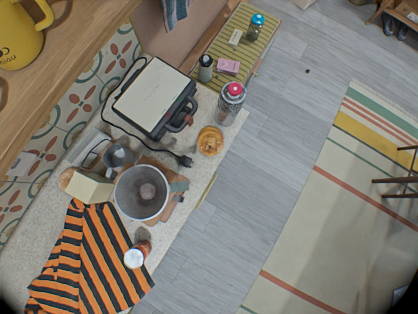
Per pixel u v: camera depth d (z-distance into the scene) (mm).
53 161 746
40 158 676
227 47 1386
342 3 2075
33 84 272
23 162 602
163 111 728
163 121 724
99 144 741
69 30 295
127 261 588
